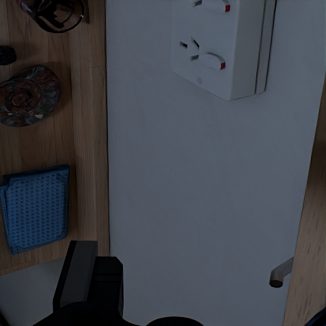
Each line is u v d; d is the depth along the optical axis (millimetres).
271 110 550
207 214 676
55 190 841
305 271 260
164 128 694
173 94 661
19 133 796
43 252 904
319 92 501
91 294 173
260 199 598
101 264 188
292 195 561
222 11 499
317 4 477
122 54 718
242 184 613
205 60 532
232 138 605
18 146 804
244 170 604
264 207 597
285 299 612
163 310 822
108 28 726
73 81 788
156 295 825
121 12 695
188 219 709
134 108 732
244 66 522
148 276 827
